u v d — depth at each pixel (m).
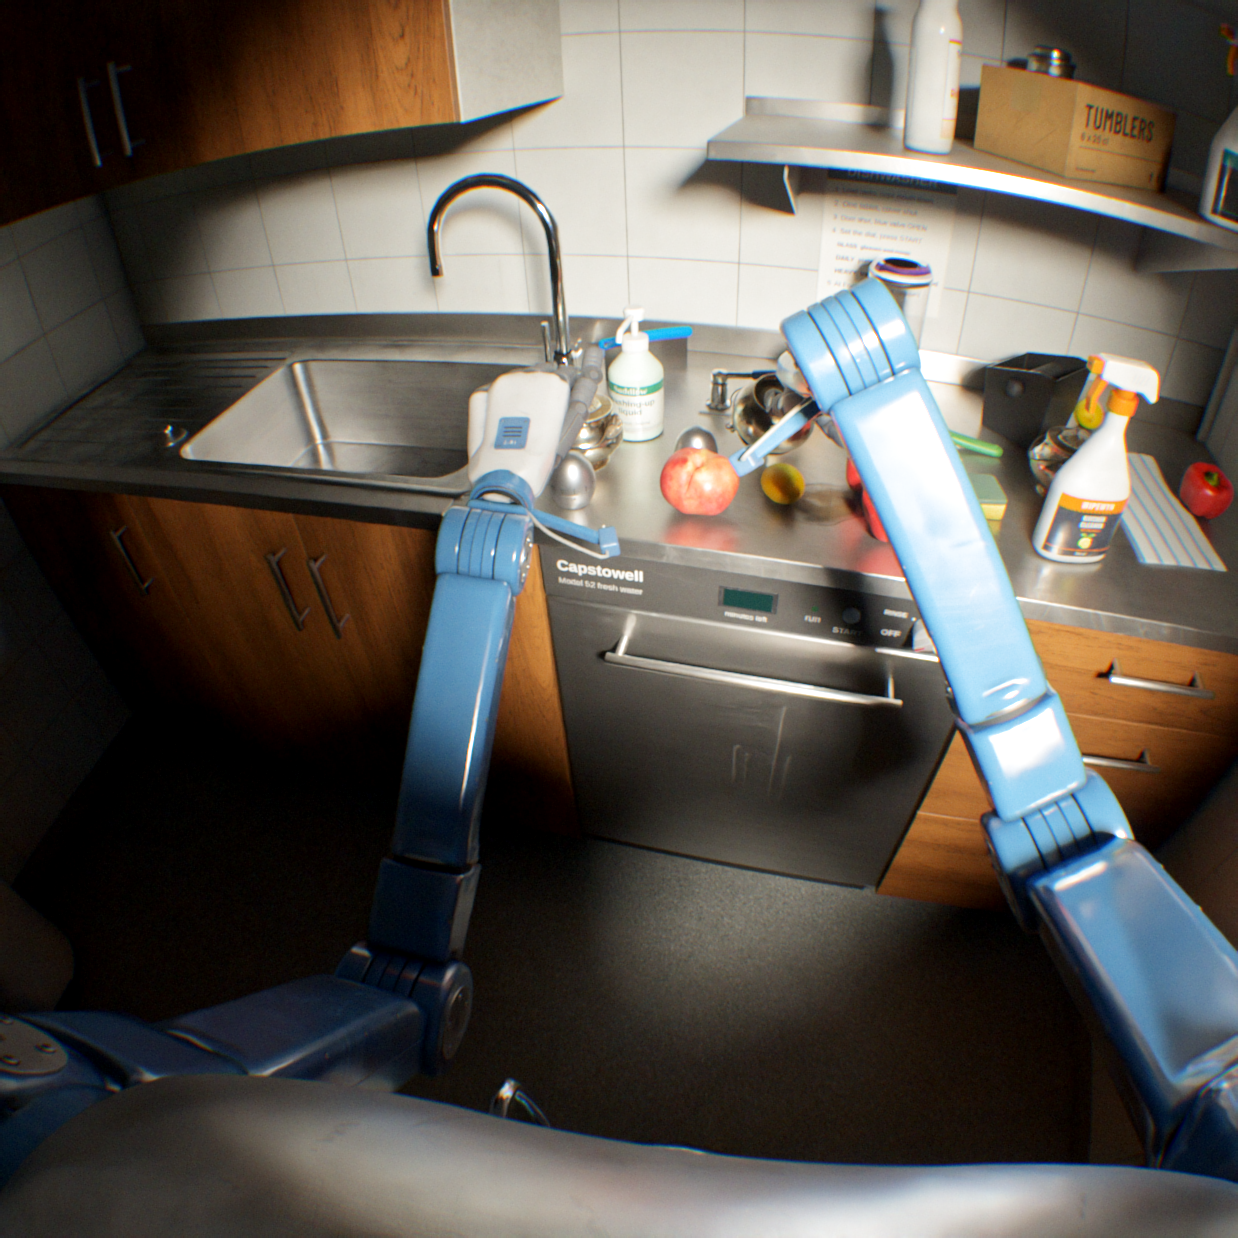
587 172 1.132
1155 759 0.922
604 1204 0.107
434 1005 0.550
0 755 1.332
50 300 1.274
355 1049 0.405
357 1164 0.107
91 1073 0.198
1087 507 0.778
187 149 0.838
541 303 1.326
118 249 1.422
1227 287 0.924
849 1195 0.114
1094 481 0.759
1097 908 0.388
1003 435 1.065
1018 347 1.135
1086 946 0.364
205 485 1.043
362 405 1.417
